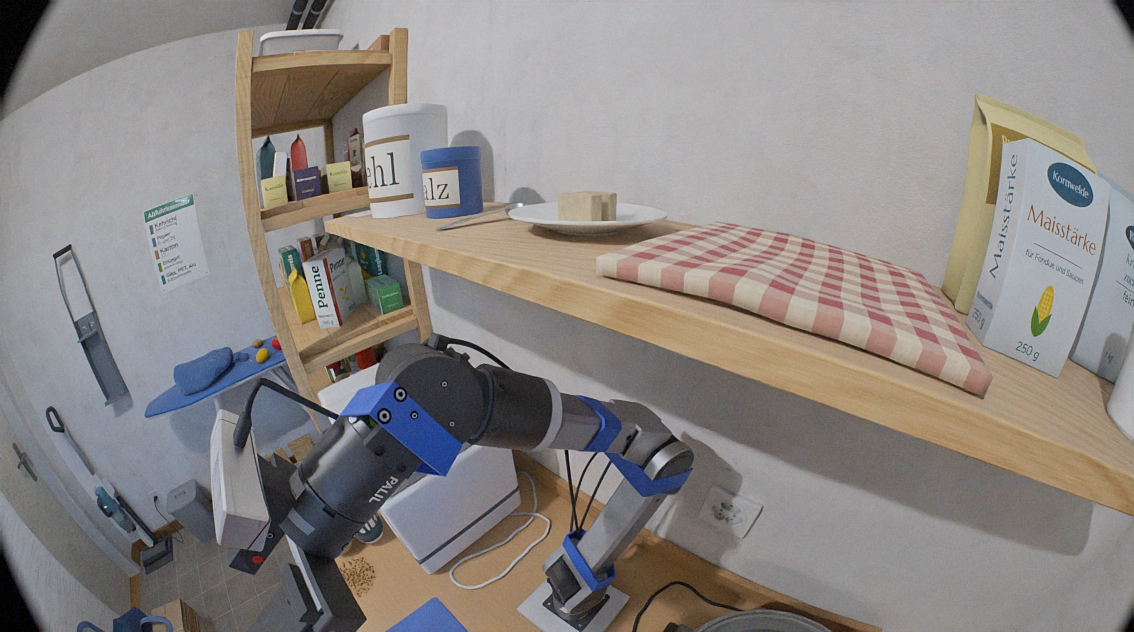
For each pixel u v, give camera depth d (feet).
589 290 0.580
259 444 4.719
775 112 0.860
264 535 0.313
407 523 1.491
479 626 1.479
